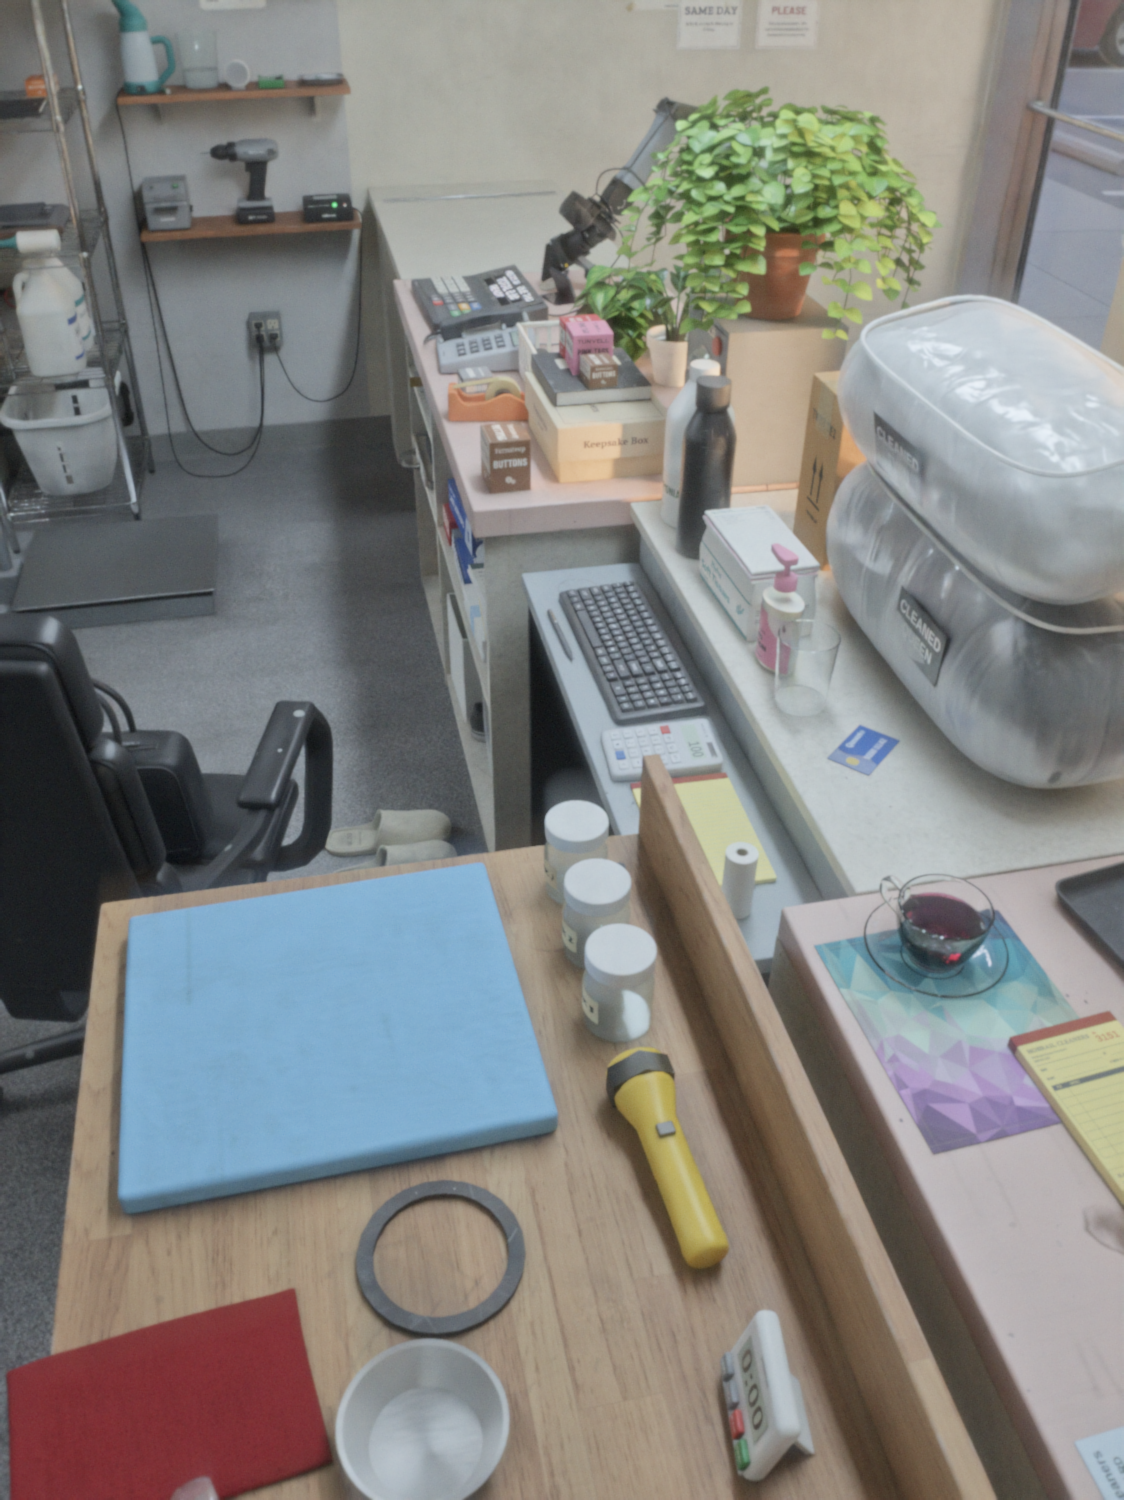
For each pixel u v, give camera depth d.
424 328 2.701
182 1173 0.916
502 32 3.647
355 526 3.819
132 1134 0.944
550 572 2.011
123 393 3.989
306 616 3.379
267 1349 0.826
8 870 1.400
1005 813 1.366
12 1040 2.183
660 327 2.426
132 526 3.633
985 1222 0.958
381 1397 0.798
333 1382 0.815
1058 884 1.244
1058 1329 0.886
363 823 2.676
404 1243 0.900
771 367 1.931
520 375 2.464
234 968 1.085
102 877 1.399
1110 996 1.148
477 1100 0.973
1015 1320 0.892
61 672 1.218
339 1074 0.993
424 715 3.003
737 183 1.734
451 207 3.614
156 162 3.664
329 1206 0.924
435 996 1.061
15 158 3.573
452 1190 0.929
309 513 3.892
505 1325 0.849
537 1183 0.941
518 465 1.997
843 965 1.178
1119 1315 0.894
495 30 3.640
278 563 3.624
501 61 3.695
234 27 3.493
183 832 1.812
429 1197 0.928
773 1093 0.926
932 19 3.866
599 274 2.467
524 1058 1.008
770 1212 0.922
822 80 3.915
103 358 3.388
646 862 1.238
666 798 1.161
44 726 1.222
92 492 4.019
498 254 3.194
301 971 1.083
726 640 1.655
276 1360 0.821
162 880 1.472
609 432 2.011
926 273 4.385
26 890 1.426
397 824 2.570
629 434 2.021
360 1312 0.856
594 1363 0.828
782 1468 0.772
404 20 3.574
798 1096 0.887
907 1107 1.045
